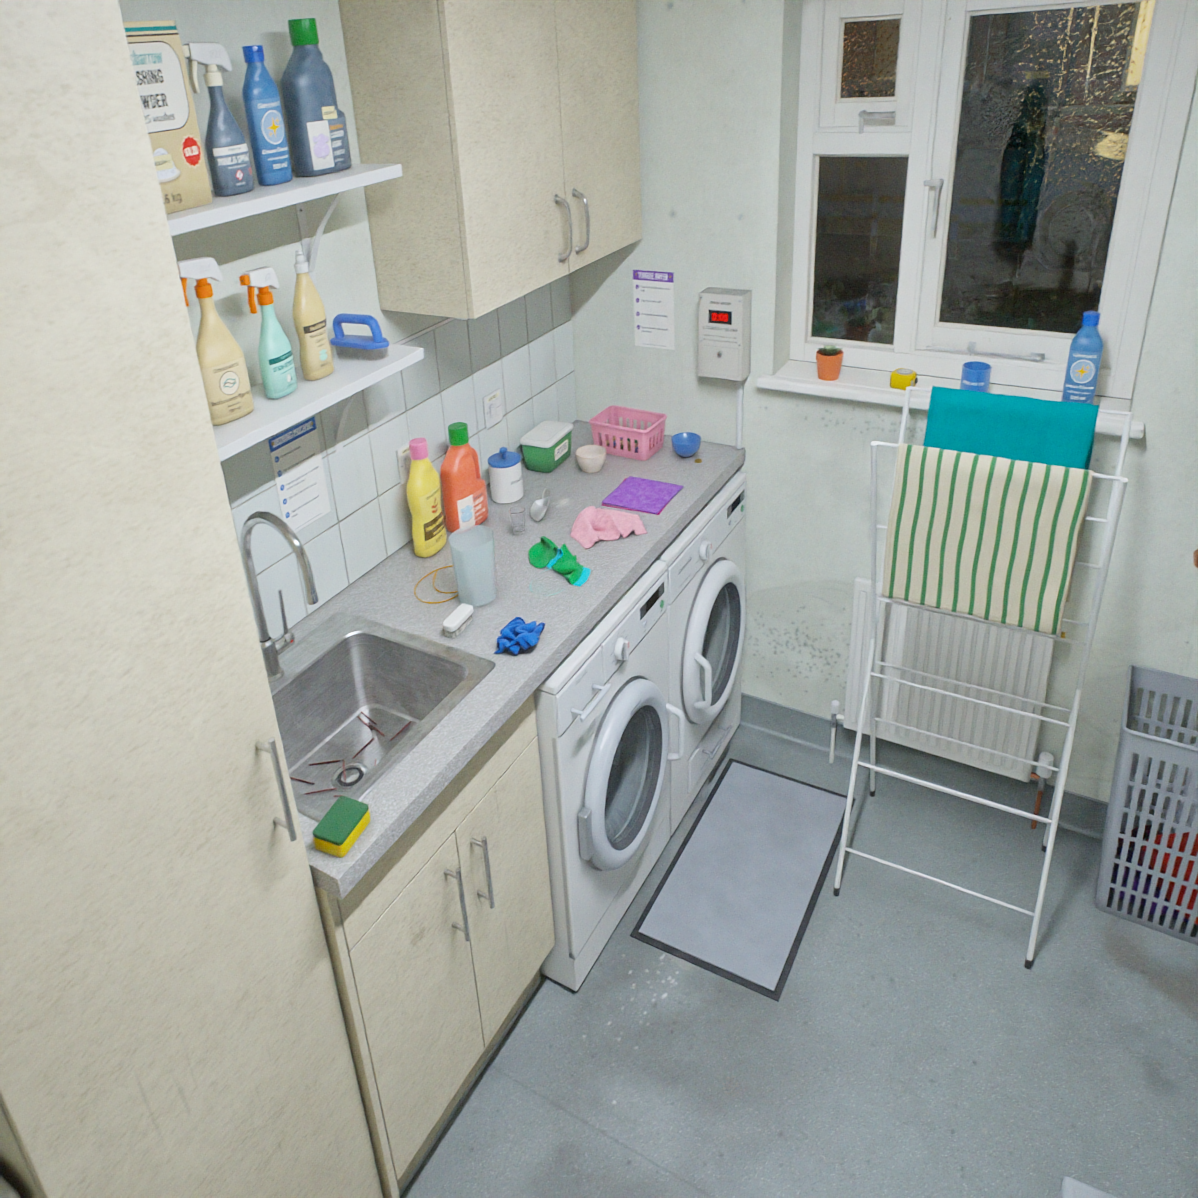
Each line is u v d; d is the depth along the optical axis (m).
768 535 3.073
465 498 2.586
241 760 1.421
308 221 2.107
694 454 2.979
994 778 2.959
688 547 2.663
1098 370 2.405
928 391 2.457
